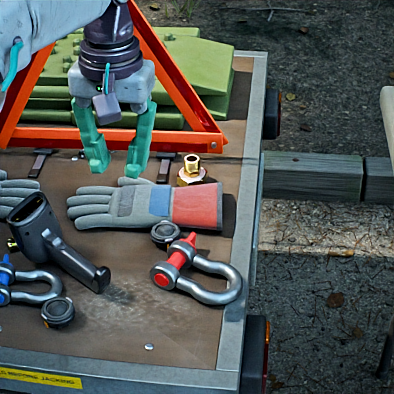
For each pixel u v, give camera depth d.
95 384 0.850
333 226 2.043
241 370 0.919
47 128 1.235
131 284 0.982
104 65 0.703
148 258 1.028
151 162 1.238
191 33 1.499
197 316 0.928
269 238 2.005
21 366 0.852
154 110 0.754
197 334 0.901
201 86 1.323
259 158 1.245
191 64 1.383
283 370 1.598
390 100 1.152
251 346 0.954
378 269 1.881
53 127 1.344
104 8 0.655
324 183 2.110
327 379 1.569
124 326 0.914
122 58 0.703
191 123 1.209
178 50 1.428
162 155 1.233
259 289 1.832
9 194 1.129
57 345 0.884
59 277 0.994
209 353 0.873
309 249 1.956
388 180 2.075
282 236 2.011
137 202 1.088
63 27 0.591
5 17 0.505
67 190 1.172
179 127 1.318
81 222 1.069
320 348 1.647
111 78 0.698
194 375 0.841
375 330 1.692
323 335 1.687
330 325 1.714
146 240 1.062
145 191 1.112
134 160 0.787
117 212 1.077
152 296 0.961
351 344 1.657
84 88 0.731
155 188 1.118
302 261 1.919
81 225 1.069
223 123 1.345
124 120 1.324
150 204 1.082
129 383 0.839
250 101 1.413
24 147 1.286
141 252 1.039
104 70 0.702
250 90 1.454
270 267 1.902
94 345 0.885
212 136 1.213
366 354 1.627
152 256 1.031
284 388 1.552
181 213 1.070
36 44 0.557
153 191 1.109
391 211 2.094
